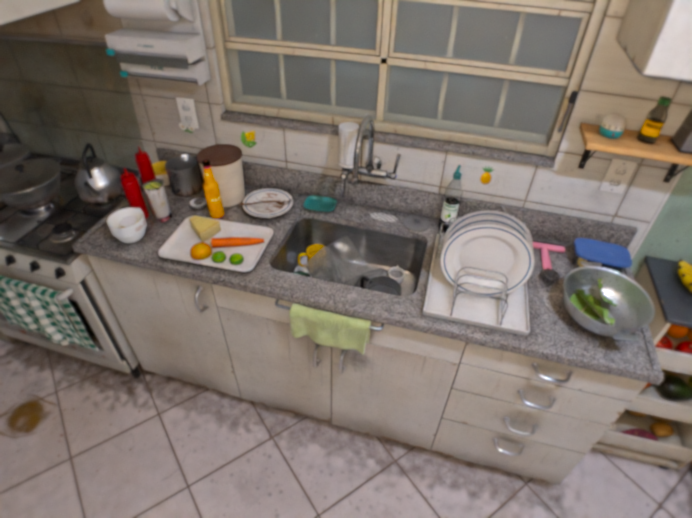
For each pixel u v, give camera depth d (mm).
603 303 1296
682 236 1435
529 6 1192
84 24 1556
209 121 1679
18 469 1749
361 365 1503
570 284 1296
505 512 1670
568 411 1354
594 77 1216
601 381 1229
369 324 1283
